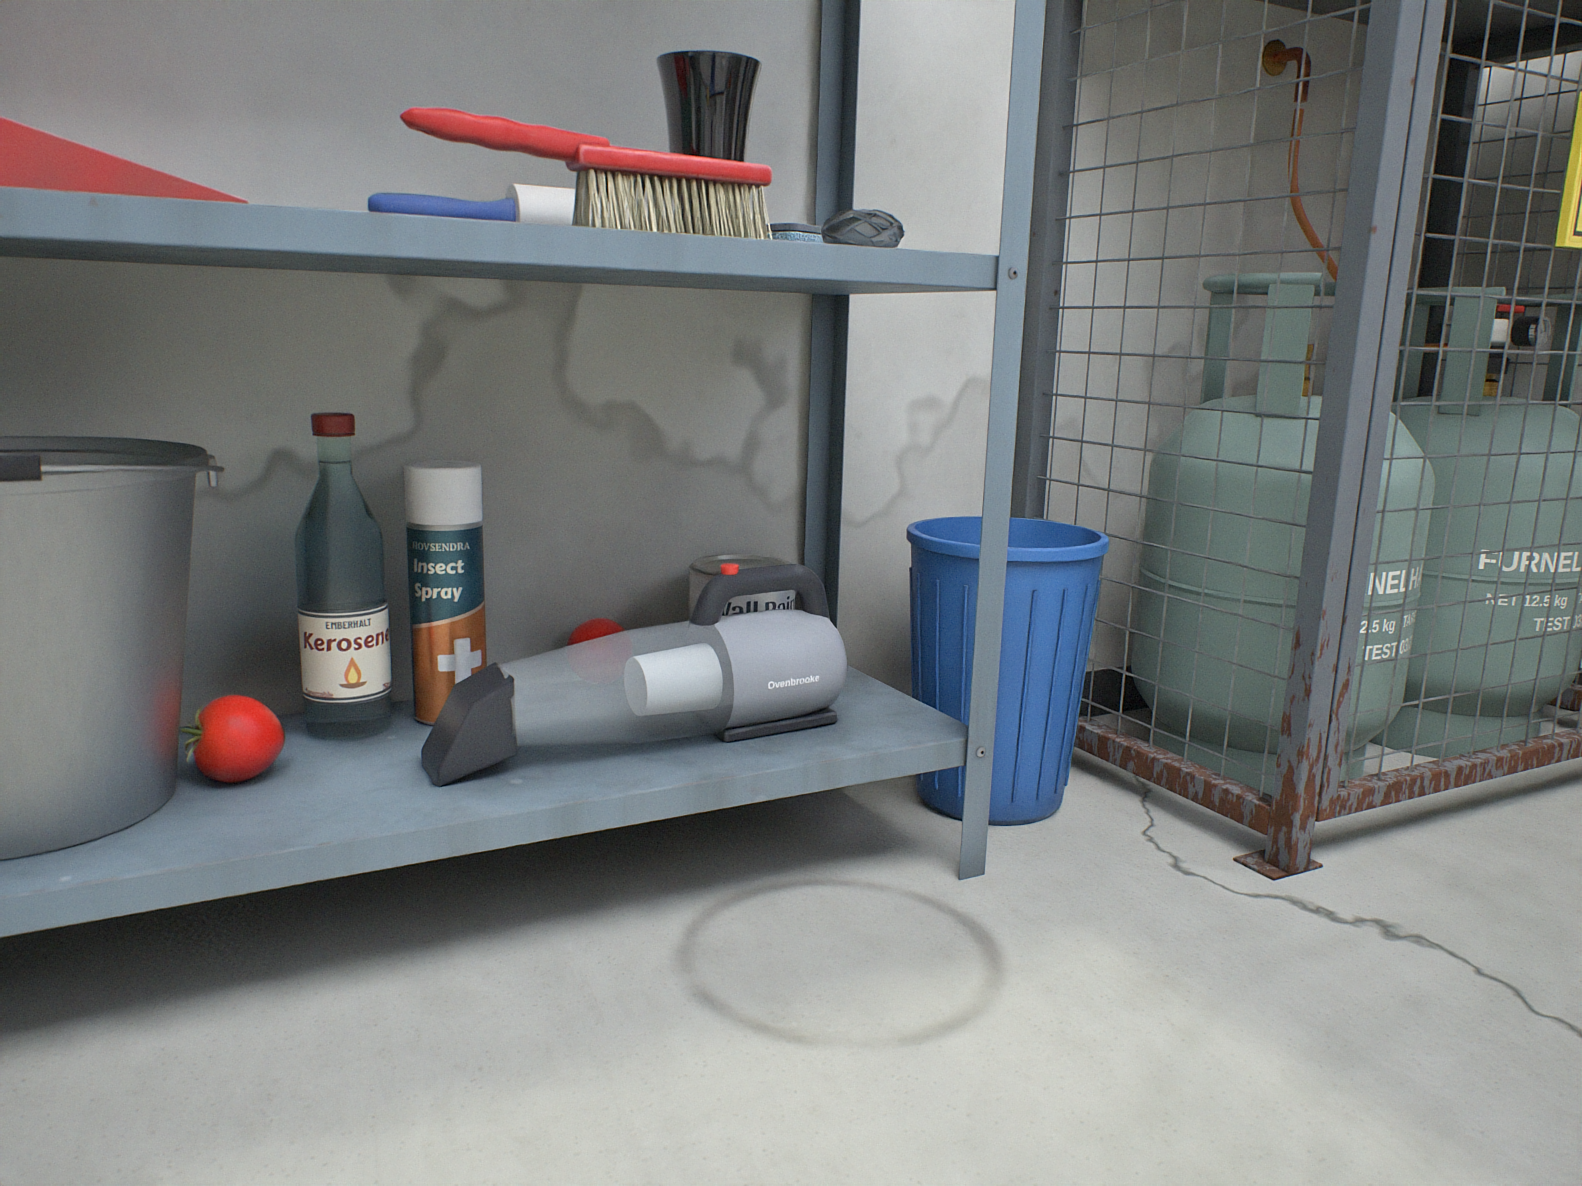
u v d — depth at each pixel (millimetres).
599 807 925
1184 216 1508
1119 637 1607
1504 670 1415
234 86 991
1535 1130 779
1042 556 1148
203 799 898
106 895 770
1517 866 1179
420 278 1091
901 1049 847
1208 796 1220
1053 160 1355
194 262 930
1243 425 1263
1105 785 1361
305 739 1032
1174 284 1524
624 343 1195
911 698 1198
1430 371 1748
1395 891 1117
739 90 963
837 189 1256
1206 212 1524
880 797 1307
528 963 947
